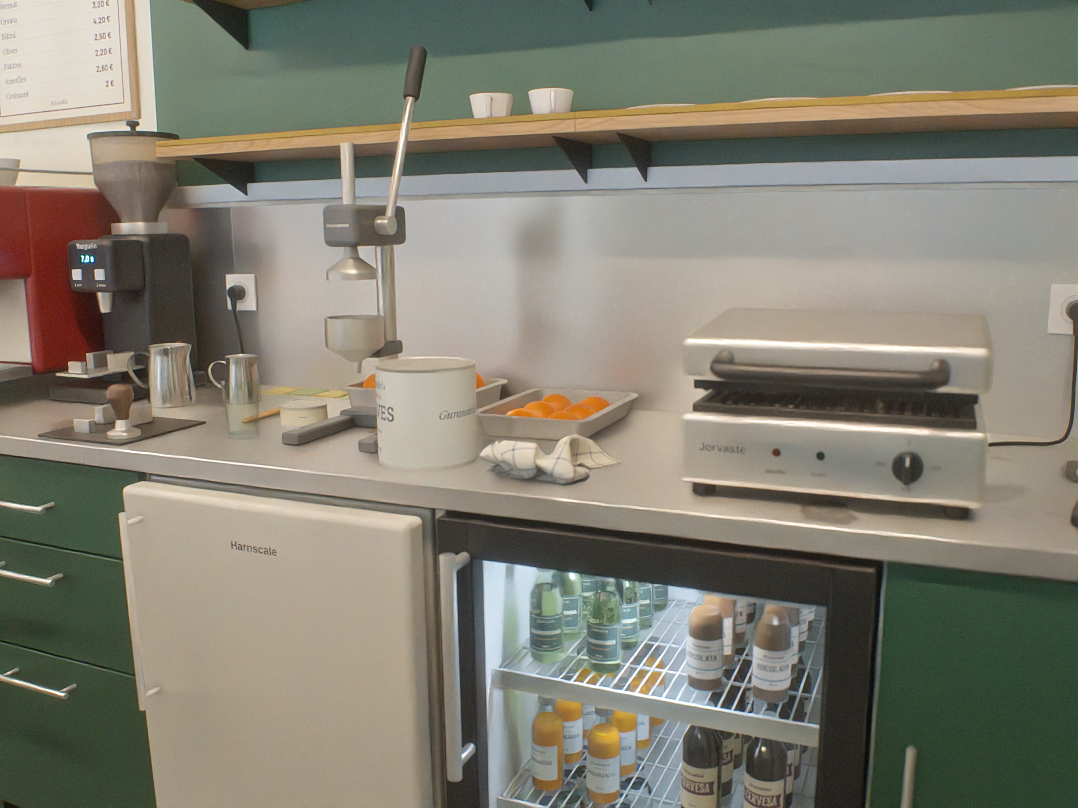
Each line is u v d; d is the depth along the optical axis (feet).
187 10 7.113
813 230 5.554
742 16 5.541
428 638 4.644
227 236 7.264
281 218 7.035
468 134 5.517
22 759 6.074
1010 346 5.234
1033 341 5.183
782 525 3.770
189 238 7.417
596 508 4.080
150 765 5.565
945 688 3.651
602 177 5.953
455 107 6.370
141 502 4.982
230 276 7.277
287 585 4.672
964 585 3.560
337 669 4.637
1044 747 3.537
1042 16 4.927
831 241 5.524
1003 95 4.393
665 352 6.039
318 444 5.253
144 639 5.155
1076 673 3.449
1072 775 3.512
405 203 6.599
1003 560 3.458
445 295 6.596
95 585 5.481
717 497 4.131
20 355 6.868
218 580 4.853
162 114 7.372
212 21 7.038
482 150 6.345
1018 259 5.144
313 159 6.885
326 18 6.646
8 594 5.828
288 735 4.846
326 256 6.932
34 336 6.802
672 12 5.697
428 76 6.410
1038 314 5.150
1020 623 3.501
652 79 5.816
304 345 7.145
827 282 5.572
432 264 6.595
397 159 5.267
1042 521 3.718
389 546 4.385
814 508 3.948
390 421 4.663
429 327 6.689
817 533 3.719
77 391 6.608
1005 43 5.020
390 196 5.232
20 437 5.502
